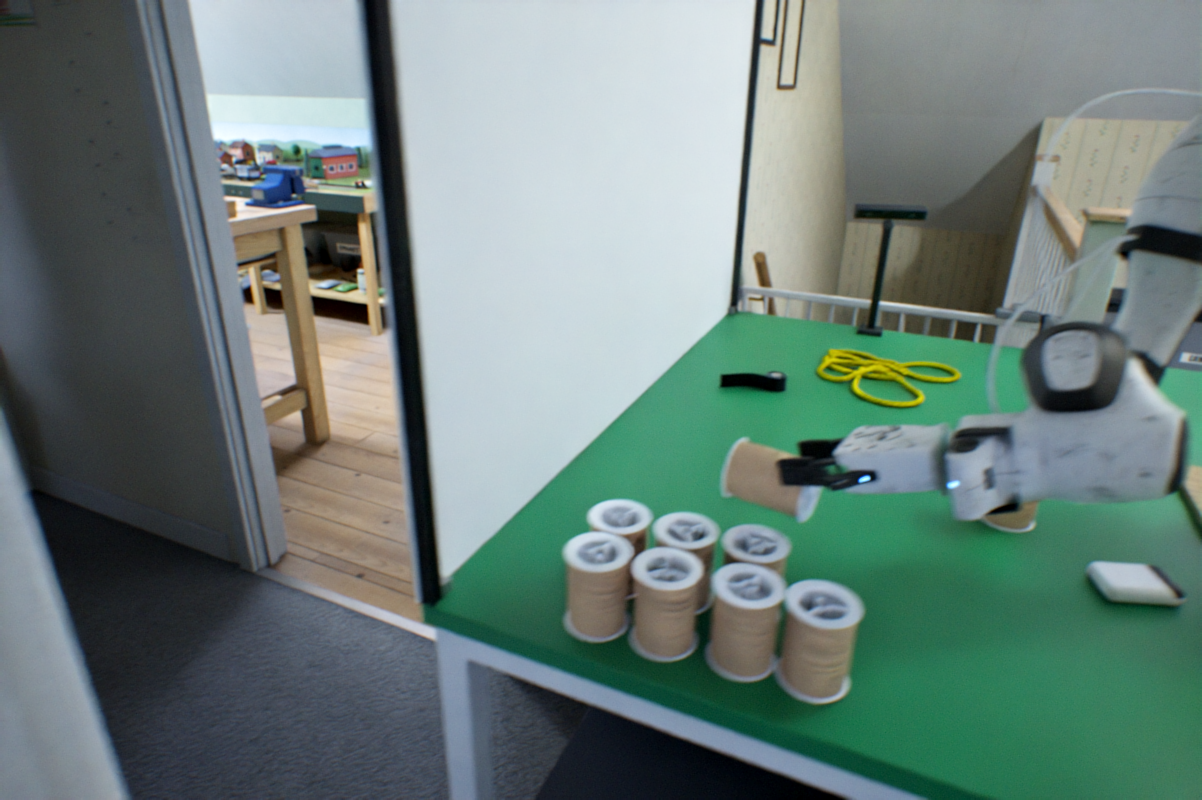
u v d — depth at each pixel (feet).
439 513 2.937
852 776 2.375
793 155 9.195
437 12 2.413
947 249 14.505
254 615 6.378
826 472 2.548
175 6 5.307
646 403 4.795
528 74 2.980
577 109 3.414
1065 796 2.164
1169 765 2.269
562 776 4.058
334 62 14.958
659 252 4.779
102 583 6.751
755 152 7.479
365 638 6.135
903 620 2.871
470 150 2.709
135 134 5.613
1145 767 2.261
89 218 6.207
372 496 8.234
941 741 2.341
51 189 6.291
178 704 5.459
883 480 2.467
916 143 12.286
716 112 5.384
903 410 4.750
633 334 4.600
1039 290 2.538
